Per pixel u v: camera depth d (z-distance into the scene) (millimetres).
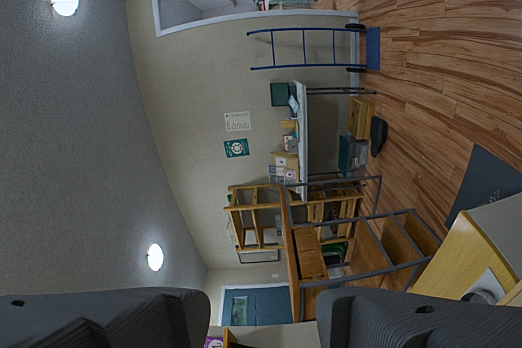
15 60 452
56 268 792
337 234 2693
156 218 2216
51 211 846
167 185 2584
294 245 1353
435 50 844
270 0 2503
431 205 1130
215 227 3082
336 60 1907
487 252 289
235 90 2058
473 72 625
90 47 1106
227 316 2850
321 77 2007
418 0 796
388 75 1435
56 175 915
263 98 2117
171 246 2473
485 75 556
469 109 720
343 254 3108
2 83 406
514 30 292
